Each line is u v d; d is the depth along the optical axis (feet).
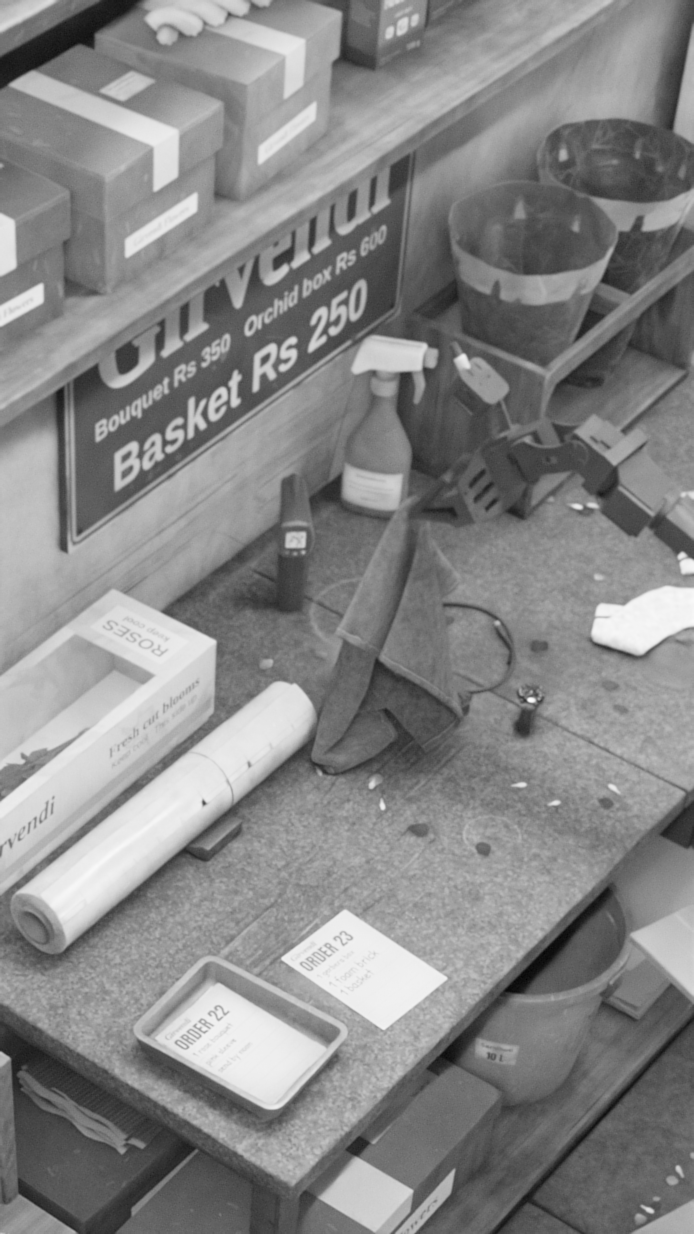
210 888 8.305
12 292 6.464
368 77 7.540
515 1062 9.944
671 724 8.884
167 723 8.589
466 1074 9.804
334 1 7.850
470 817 8.551
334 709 8.564
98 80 6.769
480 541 9.553
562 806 8.596
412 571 8.178
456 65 7.597
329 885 8.324
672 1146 11.039
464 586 9.373
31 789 8.076
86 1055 7.817
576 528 9.617
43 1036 7.907
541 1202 10.823
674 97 10.530
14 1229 7.530
